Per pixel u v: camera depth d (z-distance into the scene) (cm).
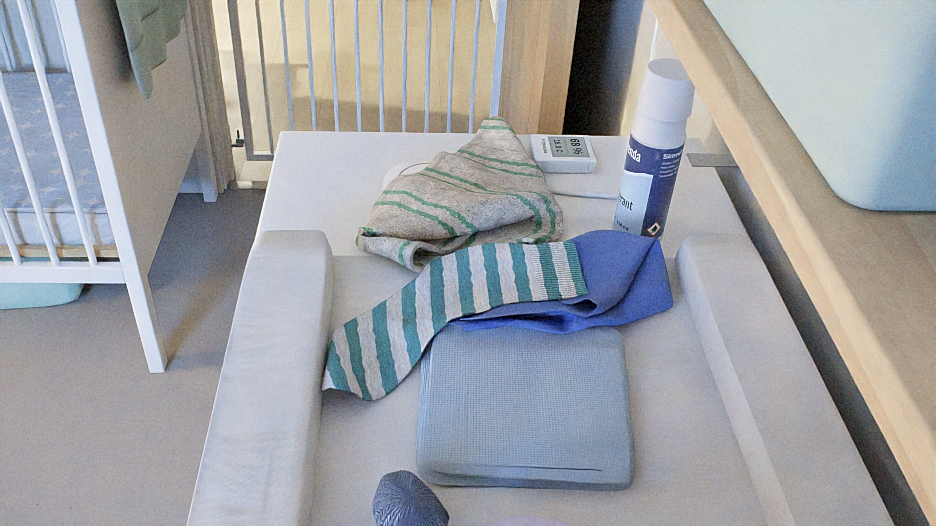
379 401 58.5
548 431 55.4
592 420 56.3
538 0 138.9
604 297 64.0
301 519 48.6
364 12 327.0
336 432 56.2
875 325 25.1
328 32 311.3
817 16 30.8
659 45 117.4
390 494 49.0
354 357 60.5
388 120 263.4
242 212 222.6
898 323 25.2
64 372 175.9
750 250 69.8
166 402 171.2
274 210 78.7
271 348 58.3
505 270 68.7
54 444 161.4
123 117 152.1
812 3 31.2
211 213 221.6
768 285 66.4
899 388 23.3
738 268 67.8
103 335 184.9
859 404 64.6
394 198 76.2
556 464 53.4
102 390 172.7
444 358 62.0
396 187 77.4
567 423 56.0
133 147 158.0
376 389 59.0
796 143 33.3
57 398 170.3
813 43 31.2
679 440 57.1
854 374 25.5
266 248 66.7
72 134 176.9
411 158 86.8
